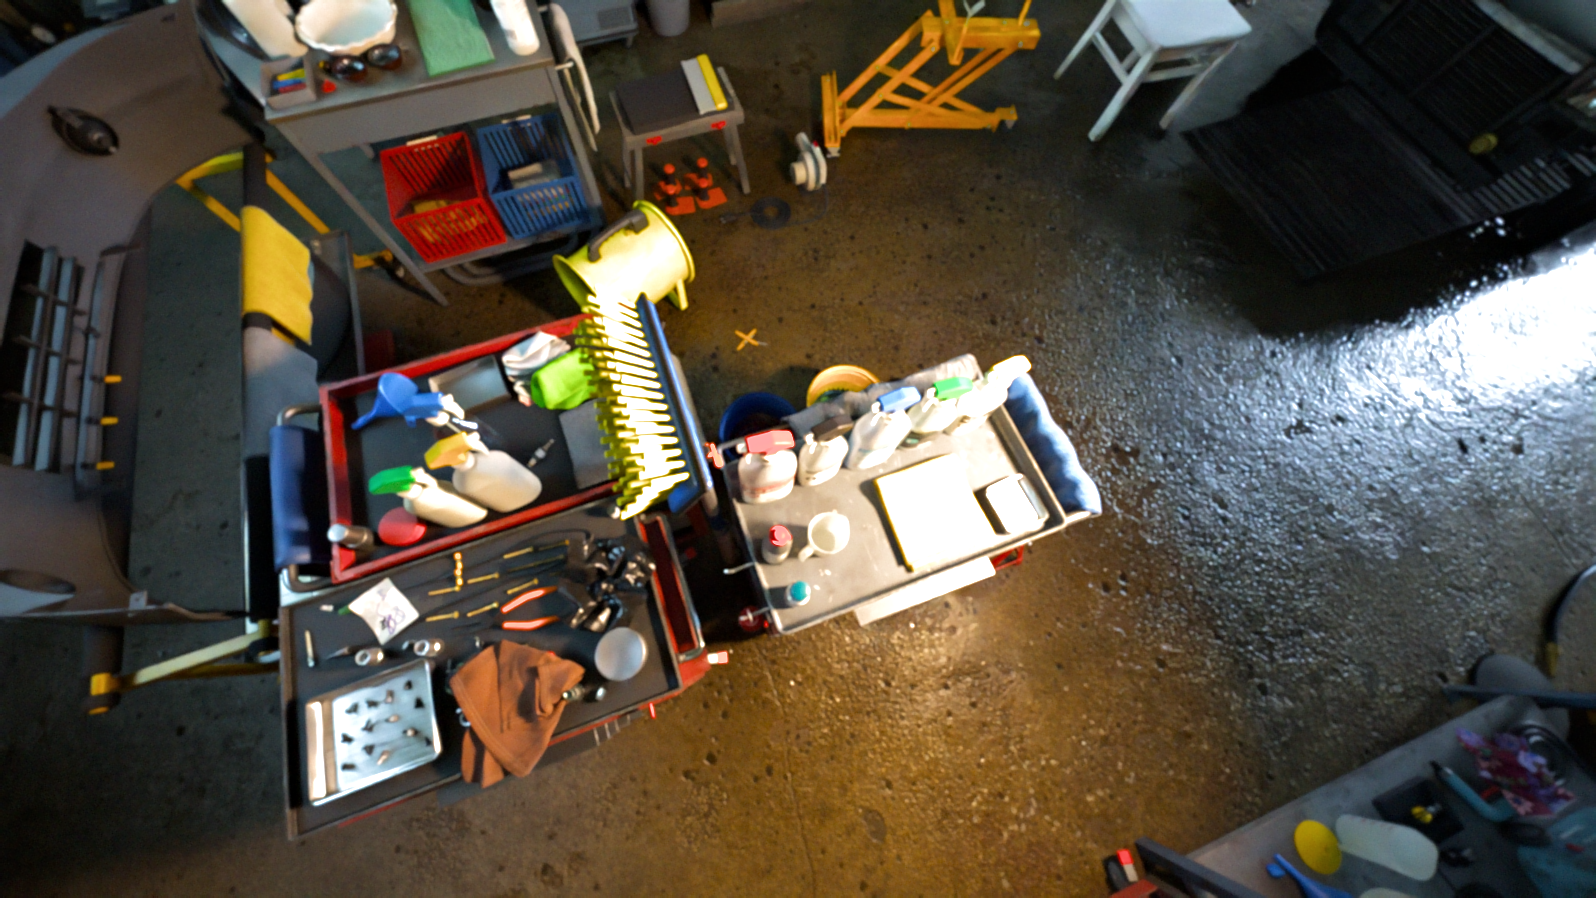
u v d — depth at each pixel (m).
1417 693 1.736
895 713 1.685
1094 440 2.038
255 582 1.119
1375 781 1.484
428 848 1.535
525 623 0.947
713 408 2.055
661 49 2.795
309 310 1.562
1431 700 1.729
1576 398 2.145
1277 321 2.250
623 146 2.234
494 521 1.050
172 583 1.784
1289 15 3.001
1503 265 2.386
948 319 2.224
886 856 1.549
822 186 2.307
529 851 1.538
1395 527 1.936
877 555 1.003
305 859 1.521
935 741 1.659
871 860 1.545
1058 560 1.869
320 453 1.117
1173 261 2.357
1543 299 2.321
